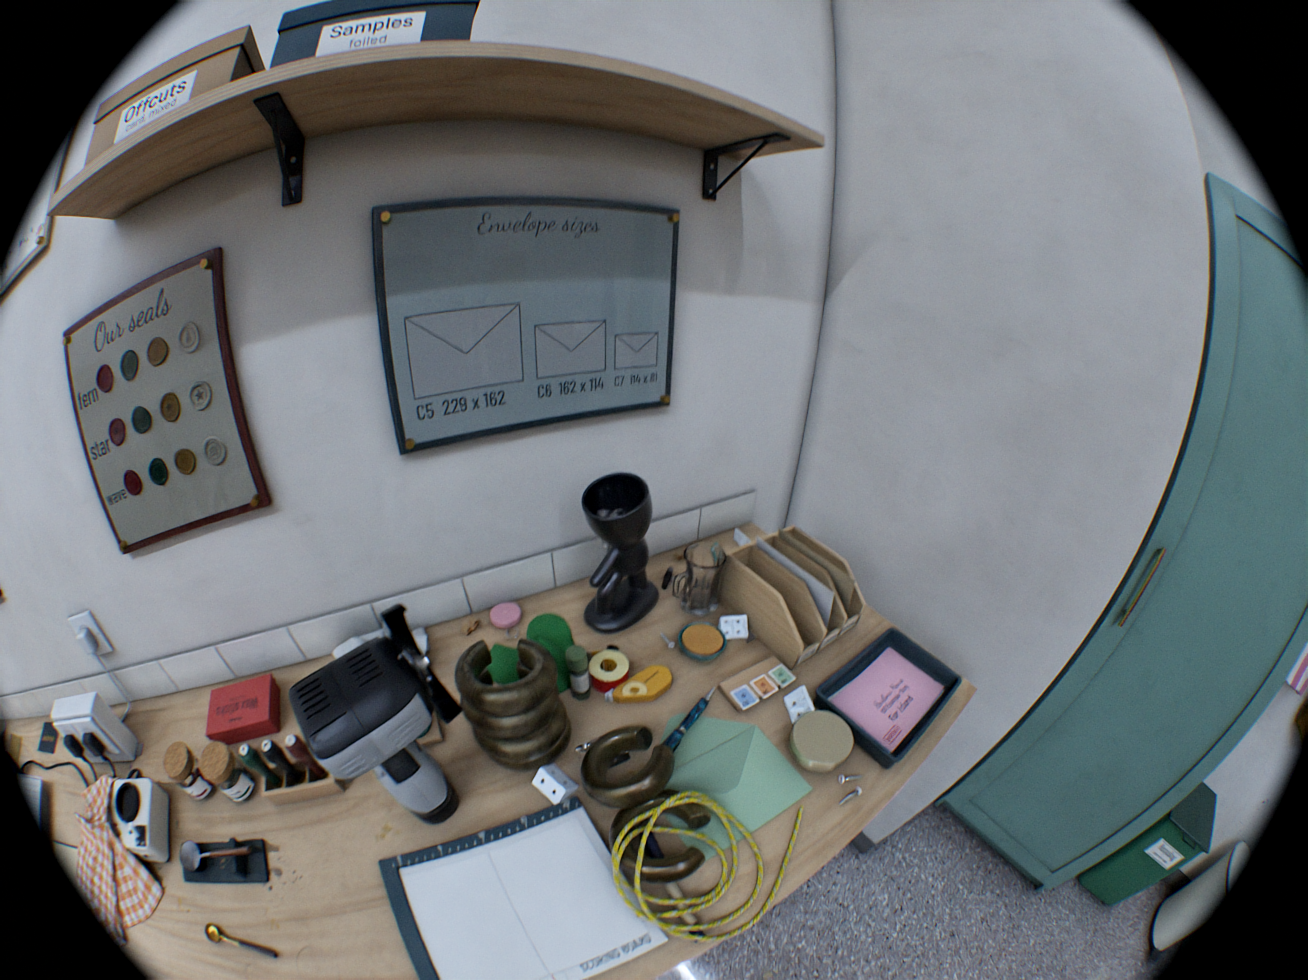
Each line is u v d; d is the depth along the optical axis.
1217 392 0.246
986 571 0.584
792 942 0.706
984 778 0.845
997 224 0.407
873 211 0.582
